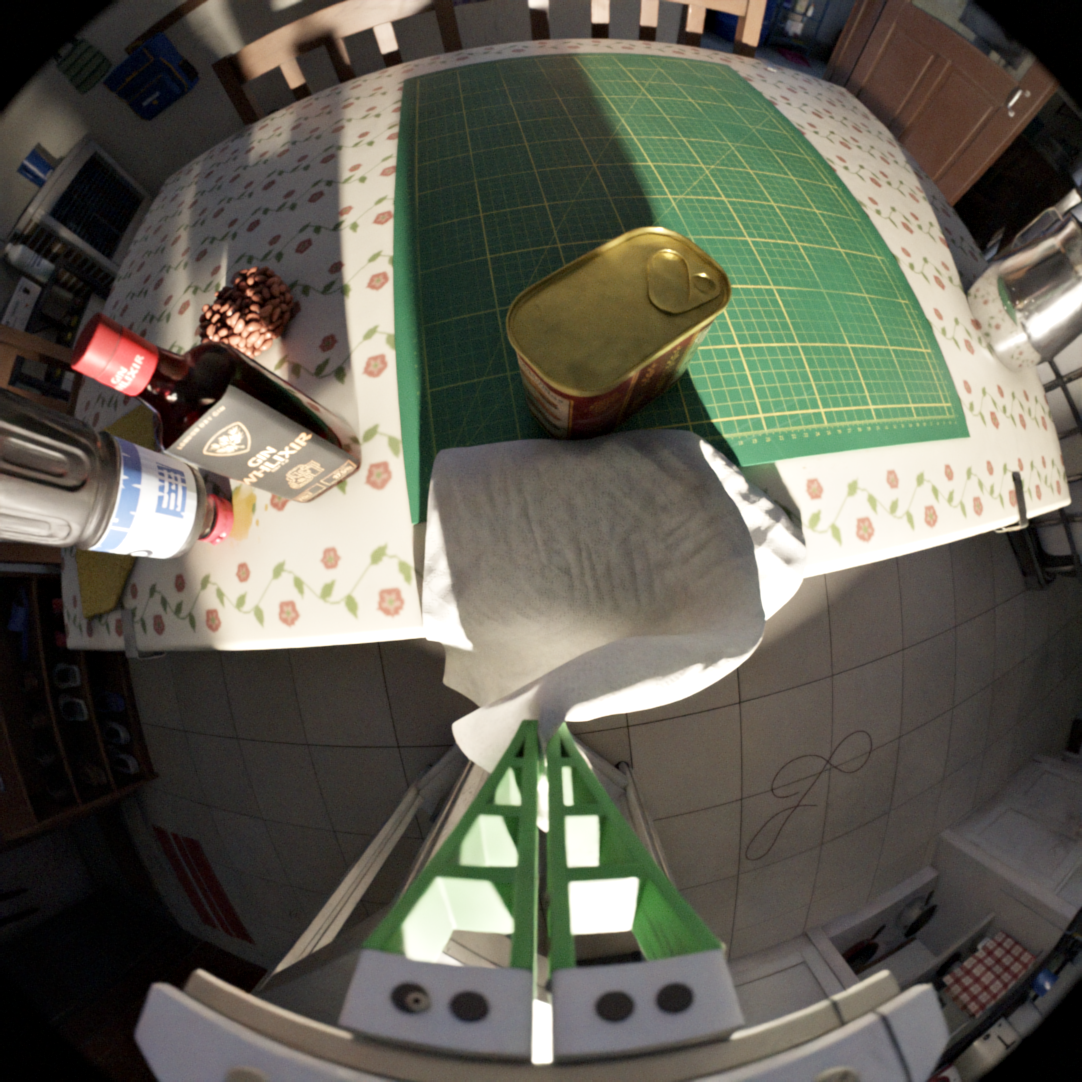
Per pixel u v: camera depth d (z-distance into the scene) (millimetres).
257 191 273
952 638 909
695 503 193
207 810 972
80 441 101
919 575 935
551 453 202
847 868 862
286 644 233
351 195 261
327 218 260
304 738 980
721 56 273
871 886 843
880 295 230
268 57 238
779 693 936
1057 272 96
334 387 244
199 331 258
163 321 264
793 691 934
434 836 324
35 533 85
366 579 233
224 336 216
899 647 922
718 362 230
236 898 937
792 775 913
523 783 70
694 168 245
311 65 647
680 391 230
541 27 326
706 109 254
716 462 222
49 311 664
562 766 76
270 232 263
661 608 215
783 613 952
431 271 244
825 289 232
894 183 244
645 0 254
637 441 200
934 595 926
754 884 884
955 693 891
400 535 234
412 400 237
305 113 288
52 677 729
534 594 223
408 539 233
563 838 55
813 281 233
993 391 222
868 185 244
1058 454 211
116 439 130
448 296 242
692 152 247
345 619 231
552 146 252
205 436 127
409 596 231
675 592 209
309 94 360
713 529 188
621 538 218
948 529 217
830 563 221
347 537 235
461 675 297
